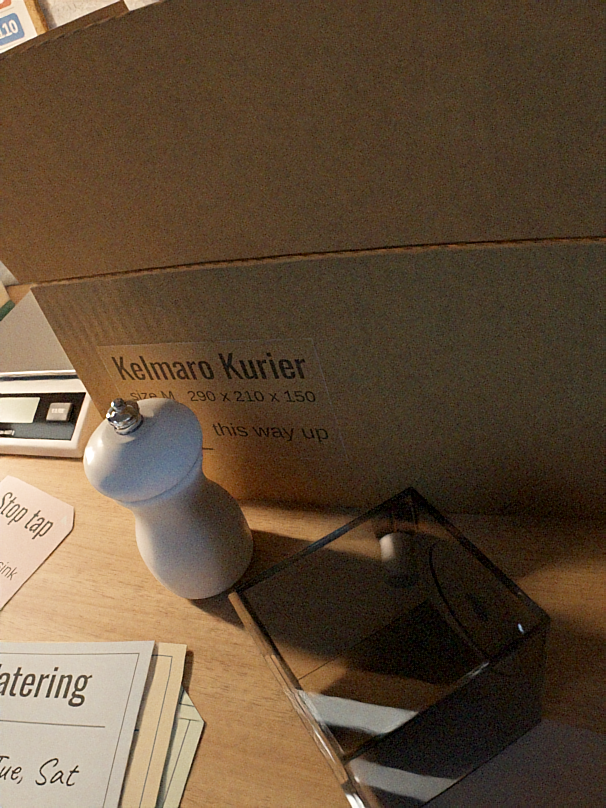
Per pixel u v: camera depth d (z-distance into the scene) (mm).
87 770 262
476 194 199
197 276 269
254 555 338
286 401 304
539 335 238
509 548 300
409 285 241
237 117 195
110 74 189
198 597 318
